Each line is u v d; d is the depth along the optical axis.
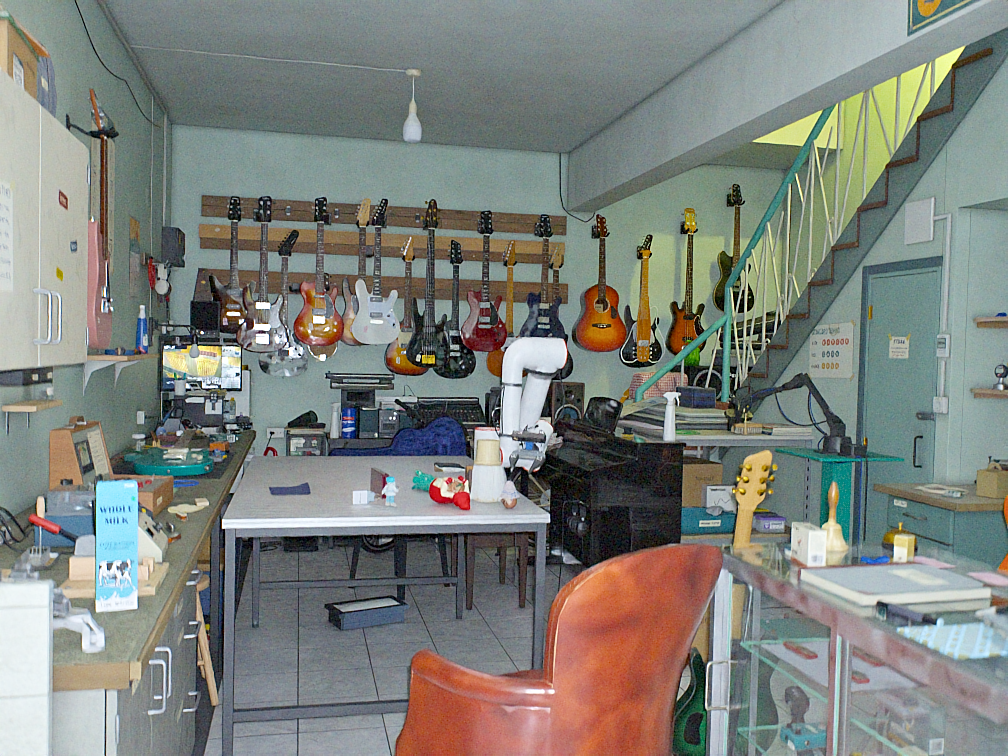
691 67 4.706
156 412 5.750
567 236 6.883
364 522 2.882
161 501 2.969
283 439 6.477
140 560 2.274
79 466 2.793
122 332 4.604
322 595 4.956
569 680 1.876
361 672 3.803
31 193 1.940
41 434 3.180
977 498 3.735
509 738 1.912
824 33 3.507
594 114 5.703
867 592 1.712
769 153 6.684
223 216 6.308
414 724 2.071
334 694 3.557
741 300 7.067
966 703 1.388
